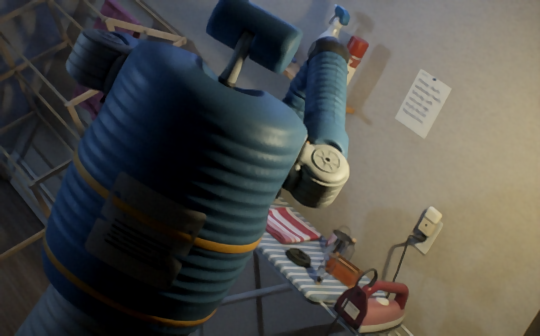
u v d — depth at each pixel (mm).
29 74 4722
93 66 2431
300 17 3770
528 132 3110
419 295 3303
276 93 3809
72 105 3939
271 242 3268
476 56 3258
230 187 2307
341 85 2689
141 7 4376
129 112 2309
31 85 4455
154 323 2421
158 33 4033
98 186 2340
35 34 4627
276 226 3382
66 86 4667
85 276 2392
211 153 2275
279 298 3692
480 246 3176
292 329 3637
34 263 4311
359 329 2981
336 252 3302
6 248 4313
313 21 3726
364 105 3531
